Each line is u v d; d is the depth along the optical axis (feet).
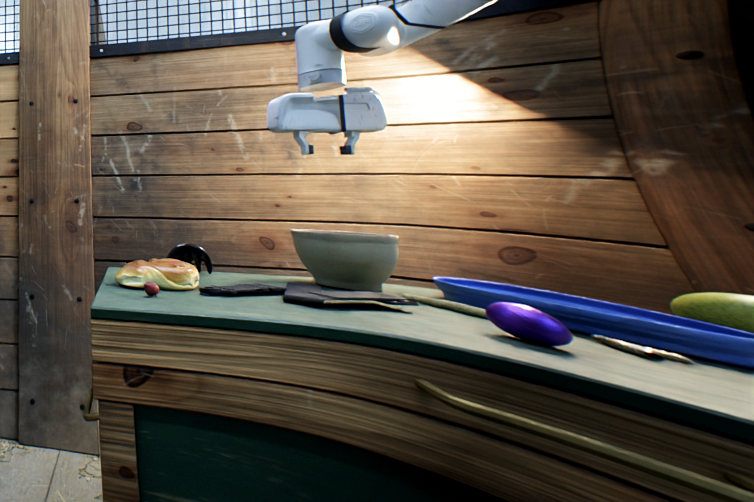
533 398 2.042
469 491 2.070
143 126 4.950
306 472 2.153
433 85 4.428
